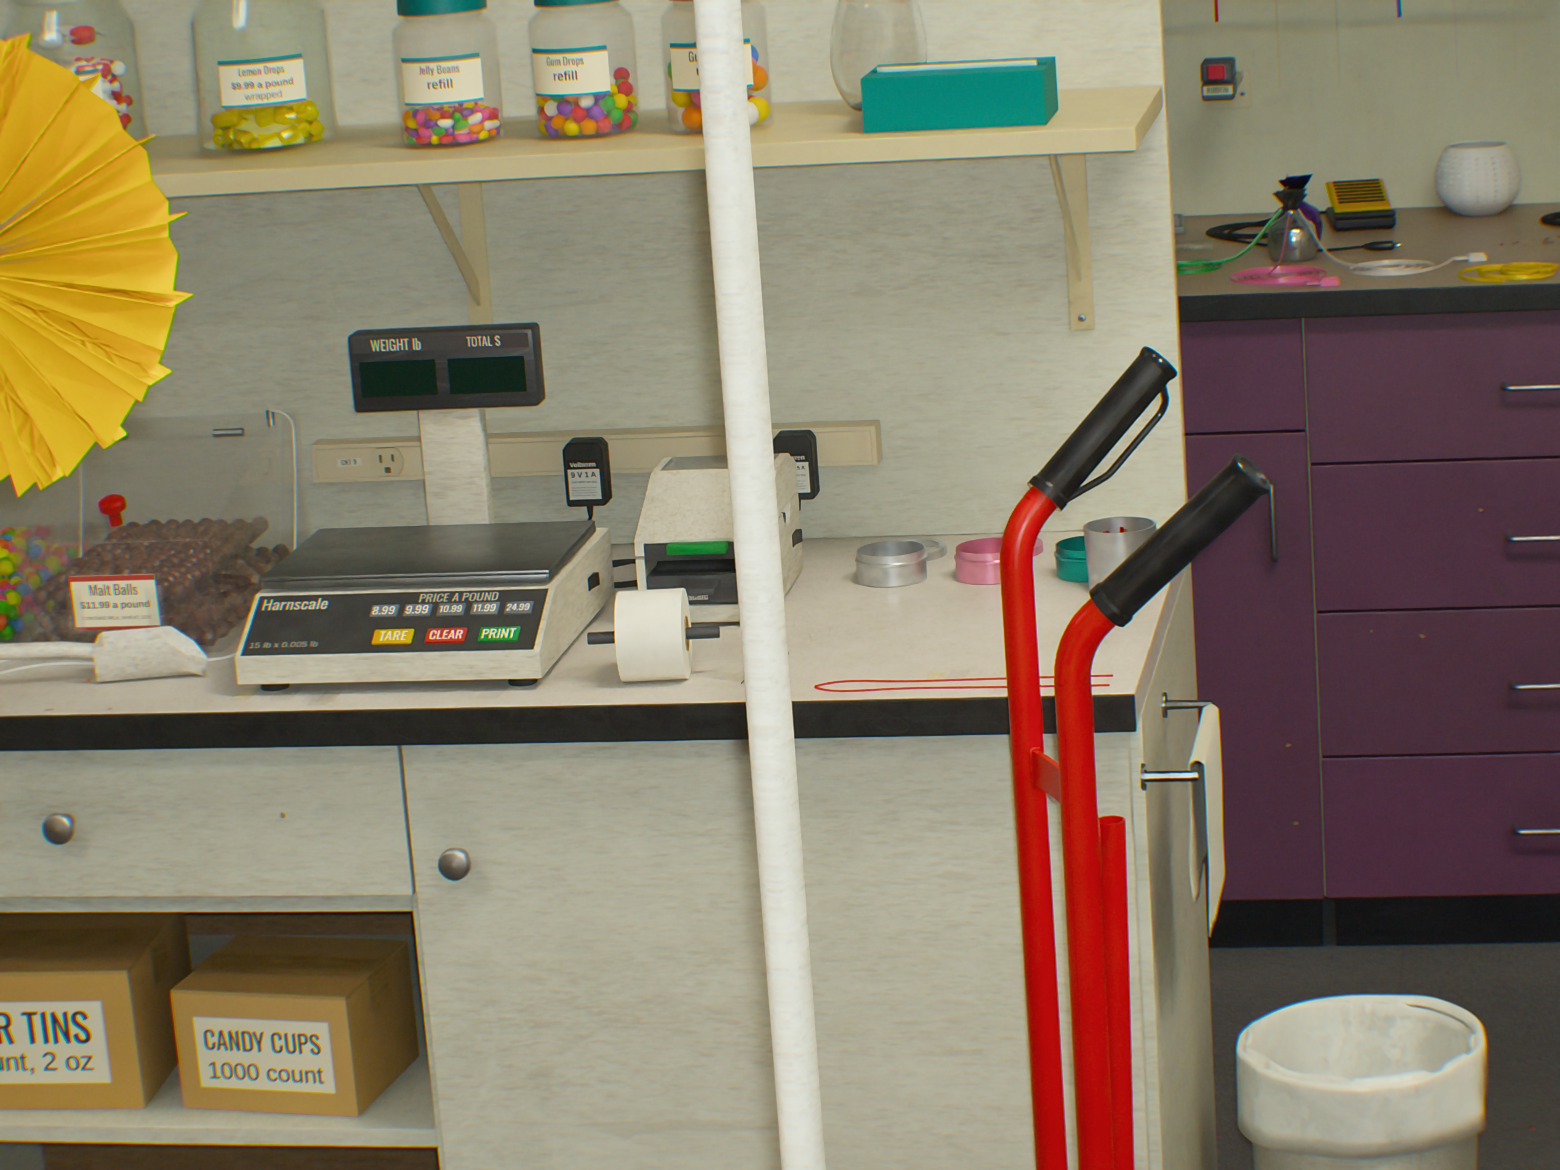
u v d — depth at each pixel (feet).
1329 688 16.472
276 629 11.507
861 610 11.940
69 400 6.059
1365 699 16.456
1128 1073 9.511
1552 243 16.719
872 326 12.690
